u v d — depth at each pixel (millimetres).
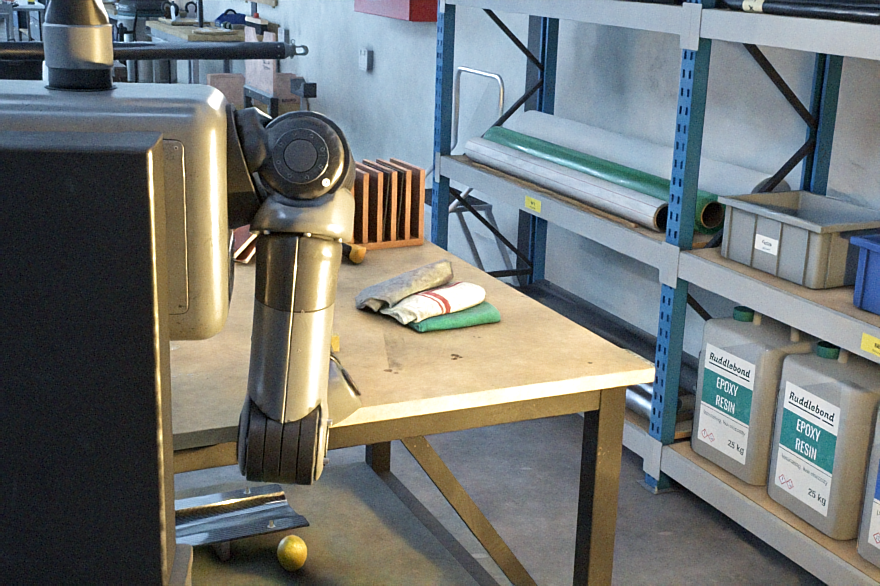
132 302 1061
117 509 1115
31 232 1034
